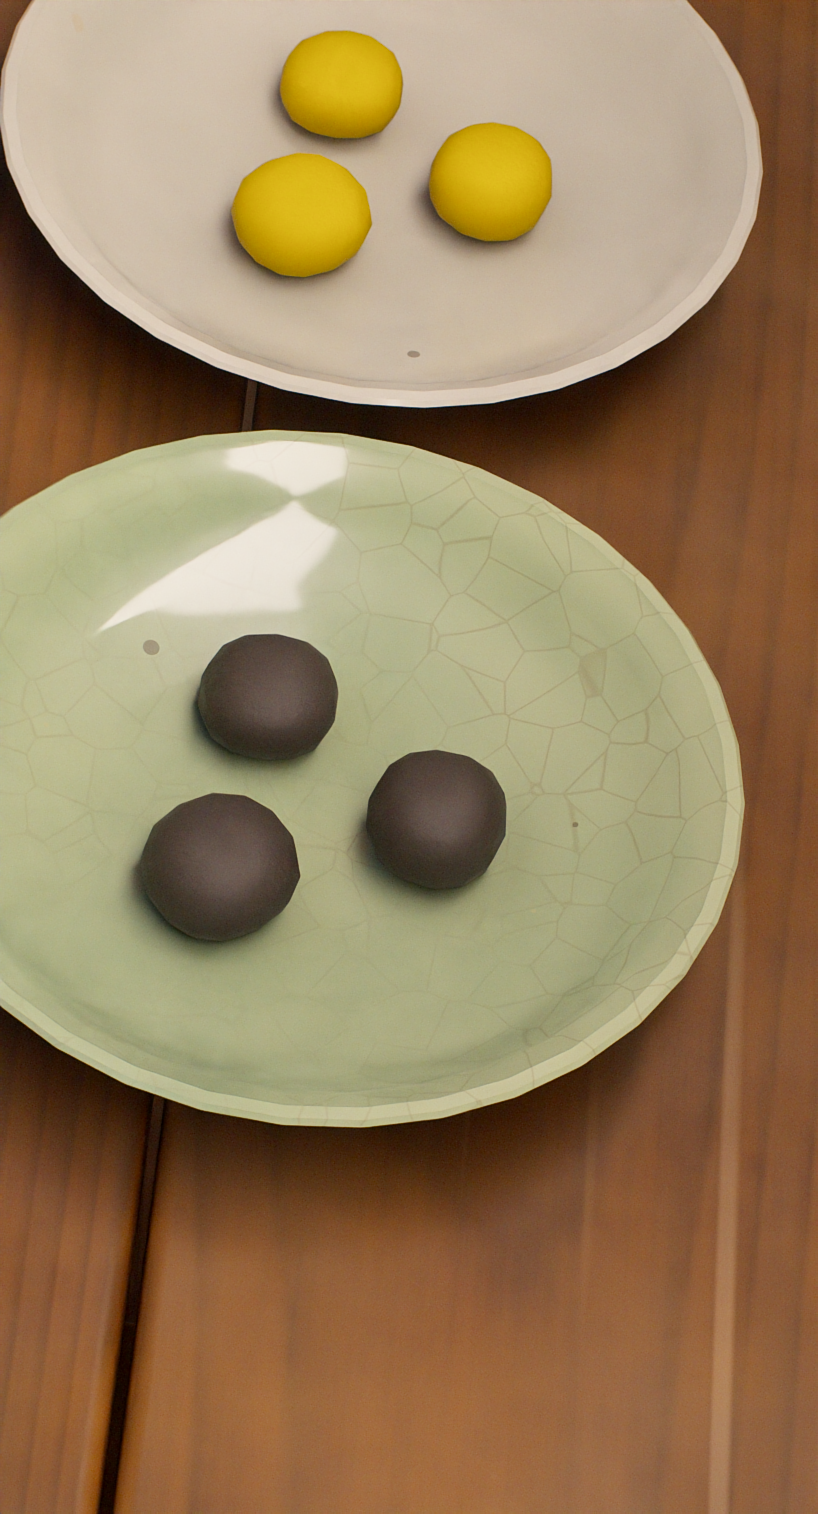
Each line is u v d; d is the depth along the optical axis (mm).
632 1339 696
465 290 827
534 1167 714
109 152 832
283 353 803
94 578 759
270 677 740
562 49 865
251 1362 685
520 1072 690
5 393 810
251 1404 680
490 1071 692
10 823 728
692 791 736
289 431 772
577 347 807
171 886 713
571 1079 726
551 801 748
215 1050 703
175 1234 698
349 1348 689
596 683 758
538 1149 717
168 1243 697
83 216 812
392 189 844
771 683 787
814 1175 720
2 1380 678
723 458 821
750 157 831
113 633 758
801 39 899
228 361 781
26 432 804
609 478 814
